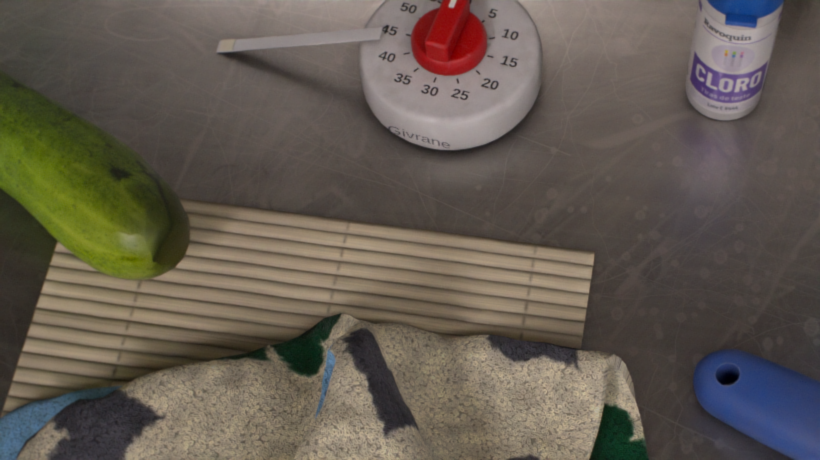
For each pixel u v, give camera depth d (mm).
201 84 648
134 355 589
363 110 641
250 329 593
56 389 583
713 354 571
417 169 628
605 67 648
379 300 598
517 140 633
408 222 617
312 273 604
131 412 535
